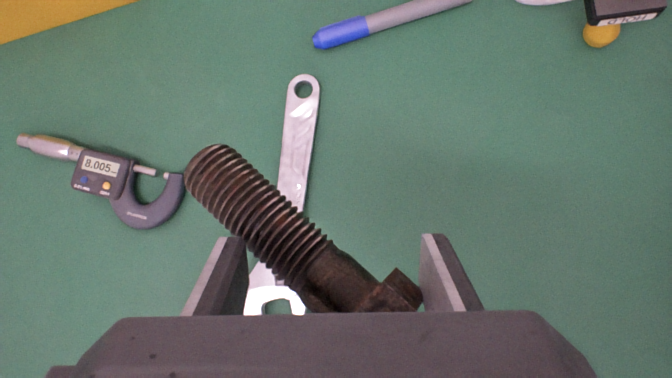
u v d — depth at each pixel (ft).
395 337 0.335
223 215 0.584
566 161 1.250
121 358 0.320
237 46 1.425
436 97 1.322
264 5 1.435
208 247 1.339
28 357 1.356
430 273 0.517
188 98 1.419
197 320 0.352
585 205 1.226
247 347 0.328
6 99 1.500
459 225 1.259
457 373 0.306
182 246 1.349
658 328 1.160
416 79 1.337
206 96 1.413
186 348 0.327
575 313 1.189
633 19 1.120
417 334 0.337
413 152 1.306
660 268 1.180
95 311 1.352
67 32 1.510
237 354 0.322
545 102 1.281
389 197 1.295
